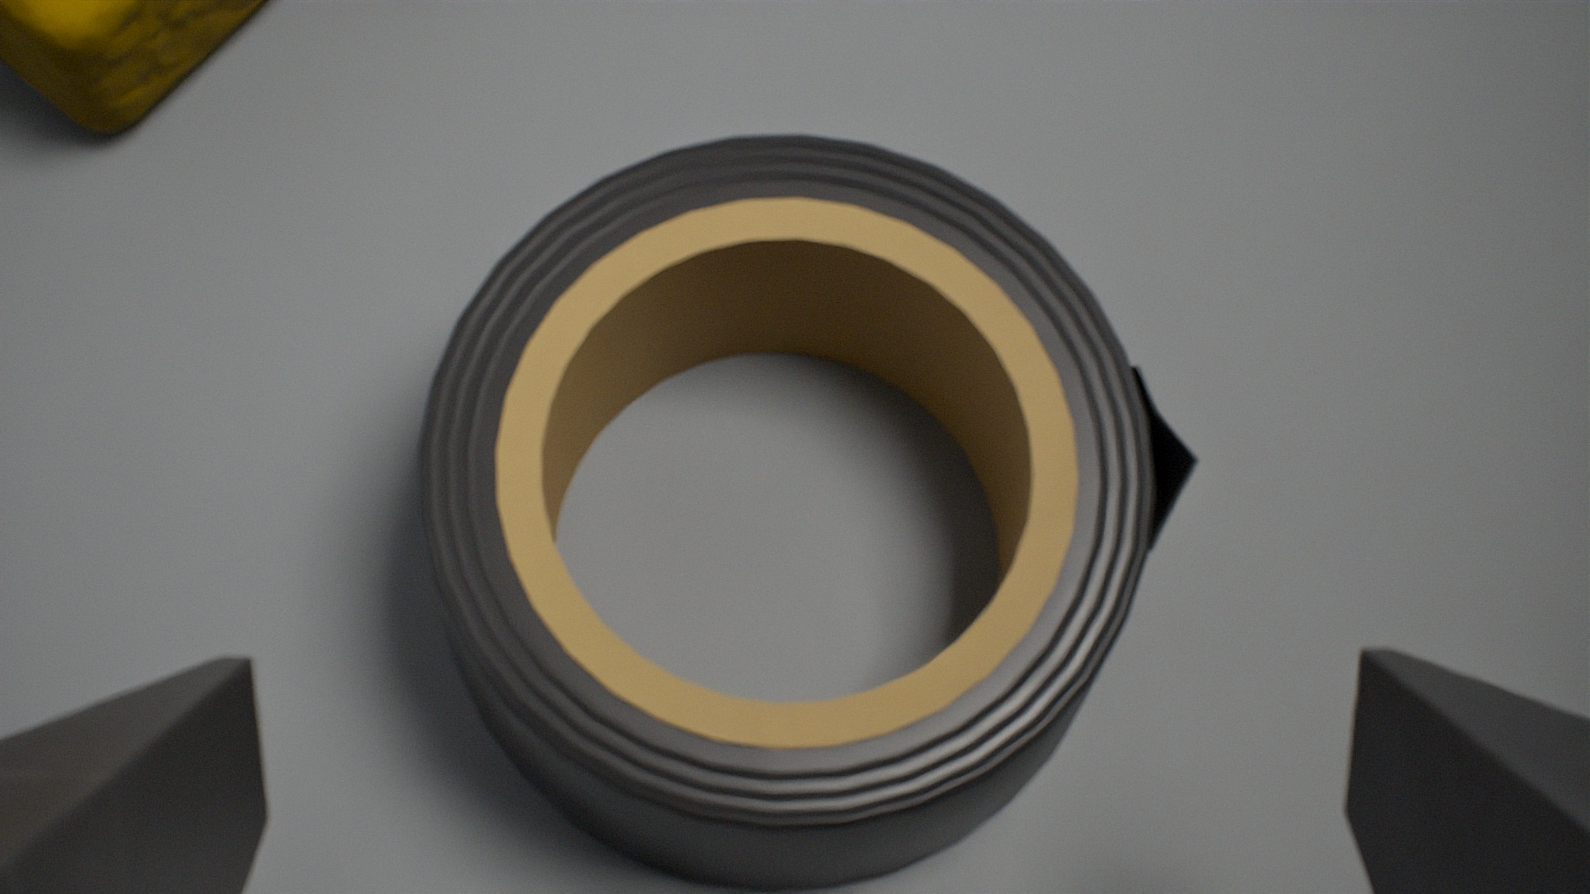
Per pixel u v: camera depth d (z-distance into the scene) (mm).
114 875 124
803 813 154
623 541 178
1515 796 121
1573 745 125
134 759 126
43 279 183
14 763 124
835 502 180
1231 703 176
